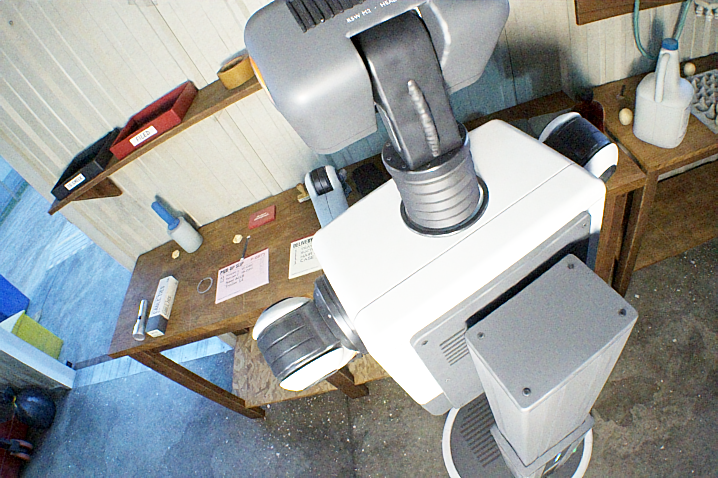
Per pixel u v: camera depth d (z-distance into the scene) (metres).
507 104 1.236
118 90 1.003
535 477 0.730
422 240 0.370
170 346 1.260
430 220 0.363
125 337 1.222
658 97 0.818
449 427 1.265
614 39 1.072
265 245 1.233
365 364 1.637
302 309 0.433
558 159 0.371
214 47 0.989
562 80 1.185
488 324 0.327
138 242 1.483
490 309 0.355
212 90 0.984
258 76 0.247
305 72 0.230
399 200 0.416
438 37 0.244
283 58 0.231
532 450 0.461
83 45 0.873
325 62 0.229
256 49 0.239
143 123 1.077
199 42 0.966
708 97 0.930
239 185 1.372
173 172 1.283
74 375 2.611
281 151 1.291
